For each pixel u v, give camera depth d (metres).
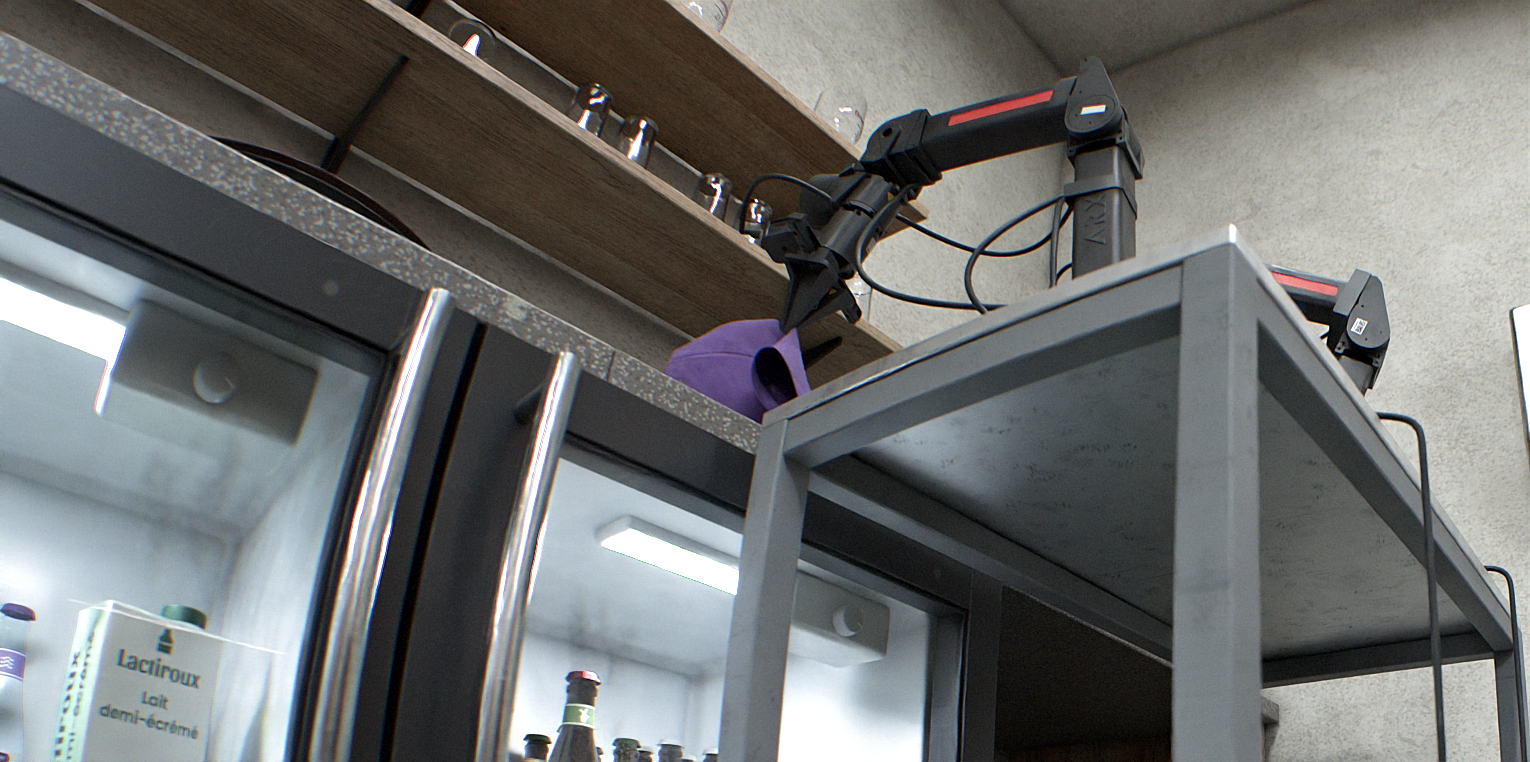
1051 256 0.808
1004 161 2.093
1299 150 2.057
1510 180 1.848
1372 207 1.956
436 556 0.466
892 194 0.908
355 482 0.413
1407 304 1.884
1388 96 1.998
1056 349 0.578
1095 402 0.701
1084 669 1.446
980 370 0.597
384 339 0.421
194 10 0.474
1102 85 0.840
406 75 0.678
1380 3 2.062
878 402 0.635
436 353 0.416
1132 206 0.857
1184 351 0.530
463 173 0.845
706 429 0.708
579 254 1.046
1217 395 0.516
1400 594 1.133
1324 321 1.259
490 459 0.500
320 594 0.397
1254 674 0.507
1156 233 2.163
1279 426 0.750
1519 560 1.717
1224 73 2.195
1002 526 0.908
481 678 0.499
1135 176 0.885
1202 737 0.485
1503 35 1.918
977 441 0.745
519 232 0.974
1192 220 2.130
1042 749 1.994
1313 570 1.054
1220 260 0.533
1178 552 0.508
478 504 0.493
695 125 1.167
